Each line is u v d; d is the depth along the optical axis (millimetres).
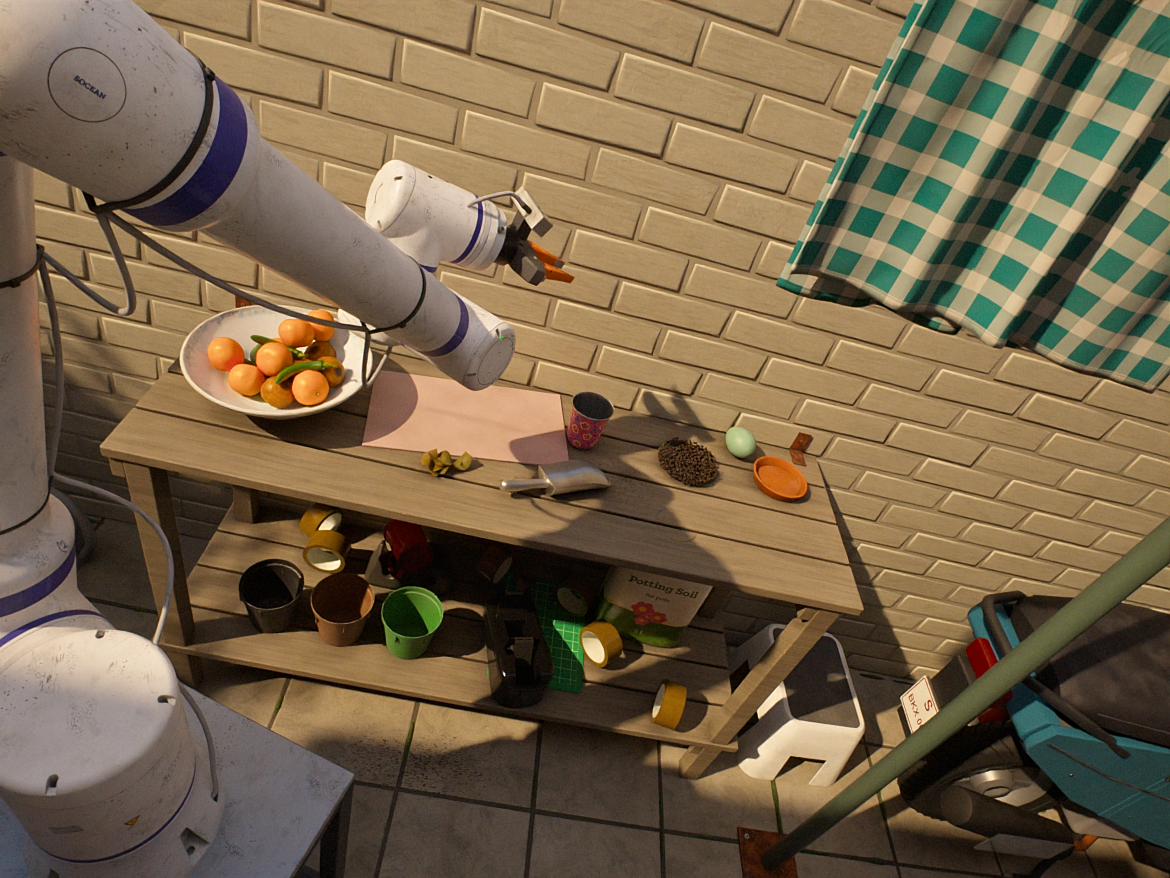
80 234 1278
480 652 1583
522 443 1307
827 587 1239
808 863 1613
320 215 559
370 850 1400
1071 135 552
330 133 1145
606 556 1159
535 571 1800
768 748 1689
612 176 1172
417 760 1561
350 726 1576
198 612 1473
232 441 1128
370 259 634
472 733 1641
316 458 1149
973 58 510
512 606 1619
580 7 1011
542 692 1488
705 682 1682
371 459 1184
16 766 553
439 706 1670
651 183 1176
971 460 1536
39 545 642
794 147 1126
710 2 999
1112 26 506
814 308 1312
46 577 646
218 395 1120
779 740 1667
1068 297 636
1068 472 1551
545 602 1731
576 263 1277
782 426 1498
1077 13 485
